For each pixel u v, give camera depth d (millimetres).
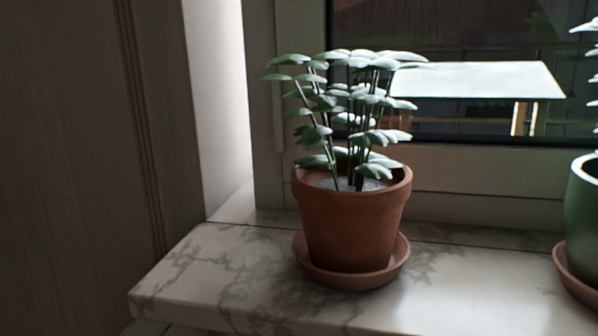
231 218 581
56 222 651
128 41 468
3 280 727
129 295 430
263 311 396
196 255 494
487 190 506
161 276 456
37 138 607
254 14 520
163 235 544
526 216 513
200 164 552
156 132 552
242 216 586
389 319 379
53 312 720
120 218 615
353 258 409
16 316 750
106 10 515
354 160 481
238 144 672
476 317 376
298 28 502
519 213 514
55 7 532
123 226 619
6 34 564
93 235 640
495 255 469
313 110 391
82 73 553
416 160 516
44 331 743
